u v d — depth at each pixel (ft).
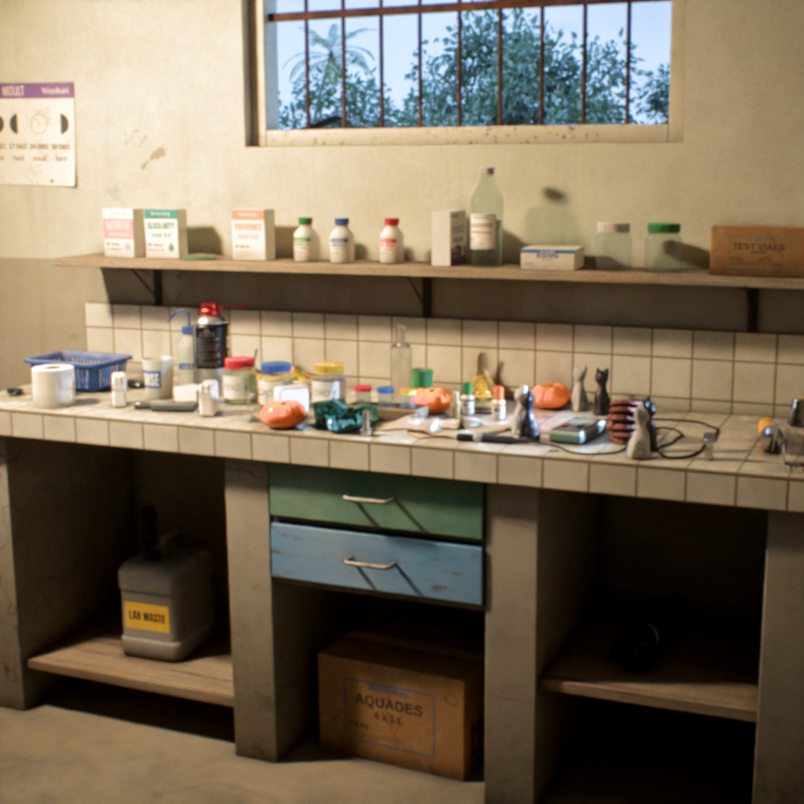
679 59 9.920
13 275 12.705
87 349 12.464
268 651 10.071
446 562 9.280
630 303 10.289
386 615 11.702
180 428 9.865
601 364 10.442
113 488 12.254
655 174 10.025
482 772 10.065
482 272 10.042
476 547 9.174
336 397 10.314
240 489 9.903
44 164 12.311
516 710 9.299
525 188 10.464
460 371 10.946
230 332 11.784
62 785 9.884
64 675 11.727
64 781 9.949
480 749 10.173
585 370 10.186
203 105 11.510
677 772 10.024
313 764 10.222
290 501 9.712
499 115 10.690
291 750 10.469
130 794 9.742
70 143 12.148
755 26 9.530
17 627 11.080
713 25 9.648
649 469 8.445
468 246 10.750
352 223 11.135
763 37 9.521
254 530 9.919
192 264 11.081
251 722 10.262
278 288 11.540
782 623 8.406
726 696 8.900
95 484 11.982
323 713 10.414
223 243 11.683
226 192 11.576
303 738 10.650
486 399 10.188
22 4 12.092
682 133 10.013
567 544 9.751
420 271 10.248
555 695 9.735
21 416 10.470
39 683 11.393
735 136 9.732
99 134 12.006
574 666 9.463
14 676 11.198
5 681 11.252
